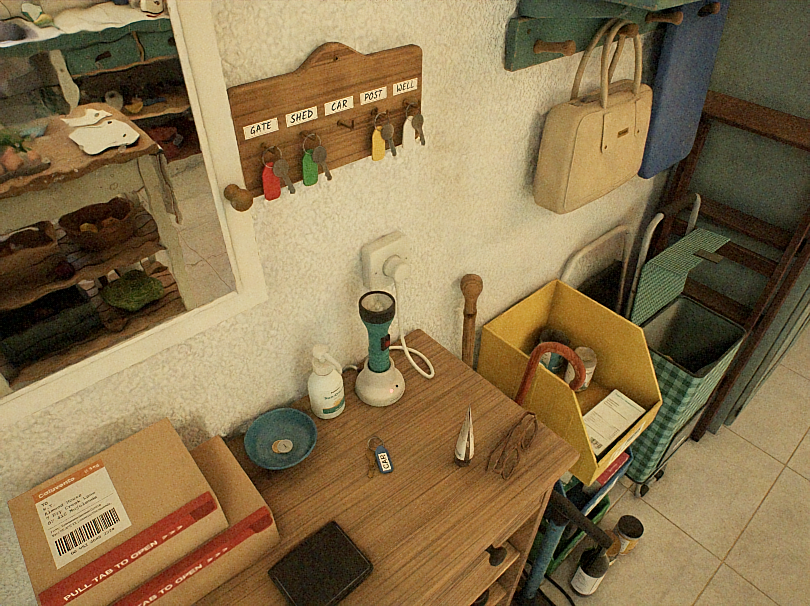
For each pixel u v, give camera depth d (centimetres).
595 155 102.3
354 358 103.5
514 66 87.8
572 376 139.1
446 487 82.8
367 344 103.9
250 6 57.6
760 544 161.4
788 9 123.6
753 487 176.4
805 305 150.1
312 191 76.4
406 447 88.3
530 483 83.4
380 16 69.1
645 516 168.9
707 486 176.9
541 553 126.2
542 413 123.3
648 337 152.8
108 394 70.3
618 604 148.6
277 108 63.6
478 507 80.3
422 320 112.6
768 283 144.6
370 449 87.5
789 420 197.7
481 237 111.9
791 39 125.8
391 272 89.4
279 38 61.6
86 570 56.1
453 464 85.9
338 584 69.8
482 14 80.9
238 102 60.0
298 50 63.9
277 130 65.1
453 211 100.9
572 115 96.7
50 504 62.0
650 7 67.4
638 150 113.0
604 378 142.0
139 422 76.1
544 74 98.6
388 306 85.7
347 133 72.5
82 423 69.7
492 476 84.3
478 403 95.5
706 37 119.0
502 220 114.0
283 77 62.4
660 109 119.1
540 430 91.1
